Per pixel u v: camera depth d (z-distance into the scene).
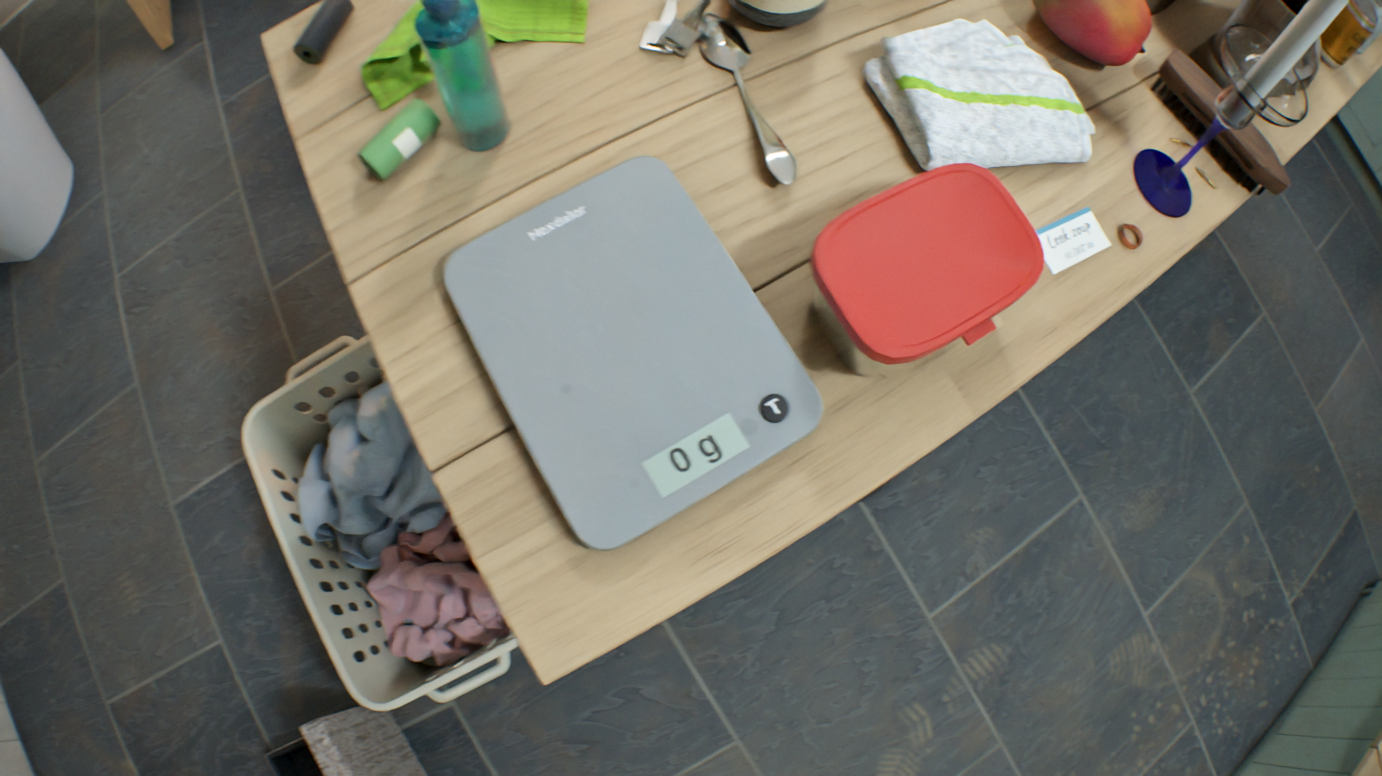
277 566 1.287
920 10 0.586
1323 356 1.435
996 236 0.442
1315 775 0.856
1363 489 1.325
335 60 0.565
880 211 0.445
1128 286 0.510
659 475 0.449
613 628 0.440
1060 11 0.531
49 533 1.280
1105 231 0.523
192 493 1.323
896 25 0.577
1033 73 0.532
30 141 1.287
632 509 0.443
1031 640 1.258
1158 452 1.363
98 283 1.463
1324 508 1.316
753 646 1.264
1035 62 0.542
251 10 1.706
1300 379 1.416
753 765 1.201
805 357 0.490
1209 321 1.454
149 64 1.667
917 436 0.475
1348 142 1.589
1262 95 0.386
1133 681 1.223
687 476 0.449
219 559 1.286
